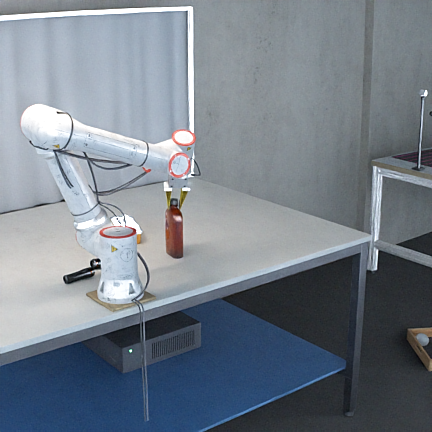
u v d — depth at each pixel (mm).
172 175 2392
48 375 3139
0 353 2104
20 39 3190
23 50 3213
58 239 2988
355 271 3089
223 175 4304
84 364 3239
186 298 2514
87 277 2589
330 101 4739
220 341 3463
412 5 4951
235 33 4119
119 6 3612
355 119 4935
